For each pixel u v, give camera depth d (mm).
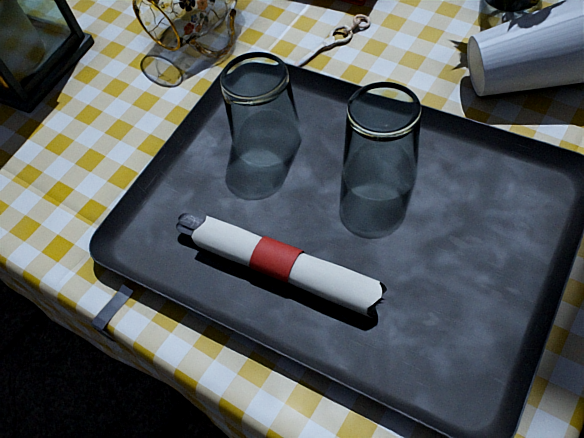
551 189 521
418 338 462
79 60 681
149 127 614
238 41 670
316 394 450
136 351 490
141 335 488
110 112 632
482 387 437
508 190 525
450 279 486
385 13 669
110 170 589
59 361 1282
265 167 567
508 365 444
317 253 512
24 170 601
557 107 573
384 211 527
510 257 491
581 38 516
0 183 595
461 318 467
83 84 659
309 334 473
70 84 662
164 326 492
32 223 564
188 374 467
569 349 447
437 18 656
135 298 510
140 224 547
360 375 451
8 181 595
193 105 625
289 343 471
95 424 1202
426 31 647
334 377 436
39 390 1252
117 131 616
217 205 549
